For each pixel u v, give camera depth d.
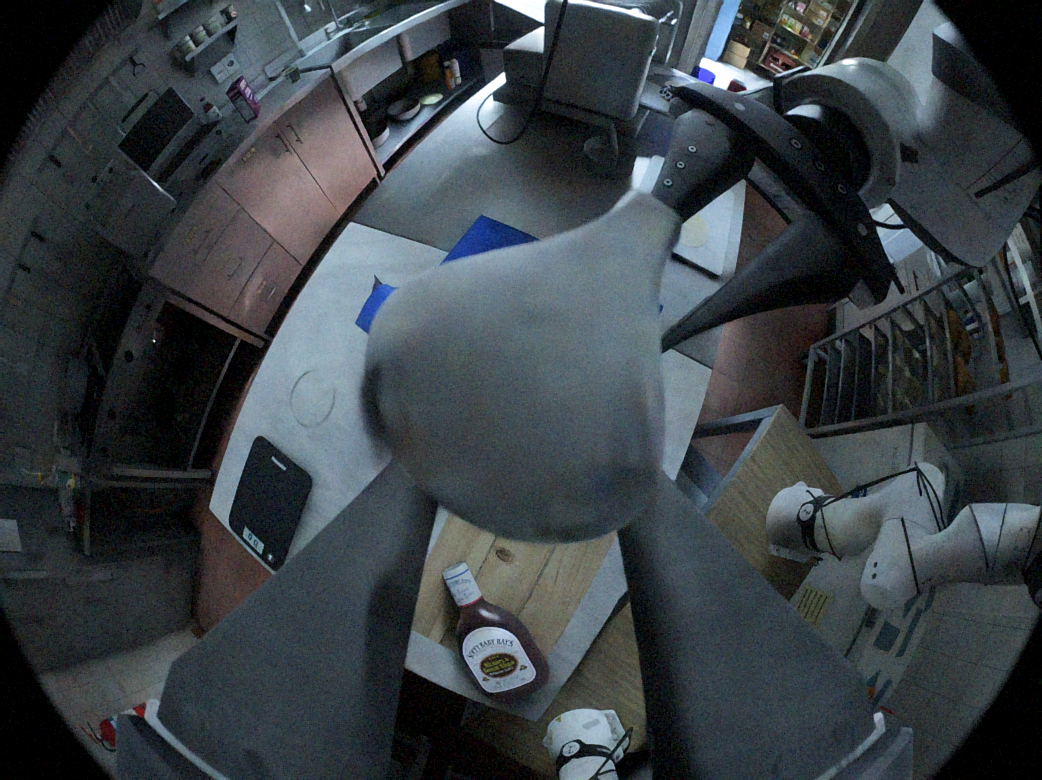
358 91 1.120
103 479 0.578
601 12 0.333
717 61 2.238
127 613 0.541
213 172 0.714
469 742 1.029
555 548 0.457
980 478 0.347
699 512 0.056
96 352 0.592
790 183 0.092
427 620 0.433
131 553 0.707
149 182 0.498
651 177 0.591
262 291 1.273
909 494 0.243
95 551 0.467
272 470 0.469
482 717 0.484
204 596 1.165
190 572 1.118
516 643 0.375
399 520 0.053
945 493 0.426
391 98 1.704
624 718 0.473
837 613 0.542
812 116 0.073
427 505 0.063
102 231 0.388
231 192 0.840
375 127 1.589
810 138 0.082
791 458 0.589
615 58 0.429
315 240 1.455
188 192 0.707
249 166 0.849
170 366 1.238
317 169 1.199
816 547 0.417
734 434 1.344
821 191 0.082
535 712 0.391
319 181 1.257
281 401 0.514
